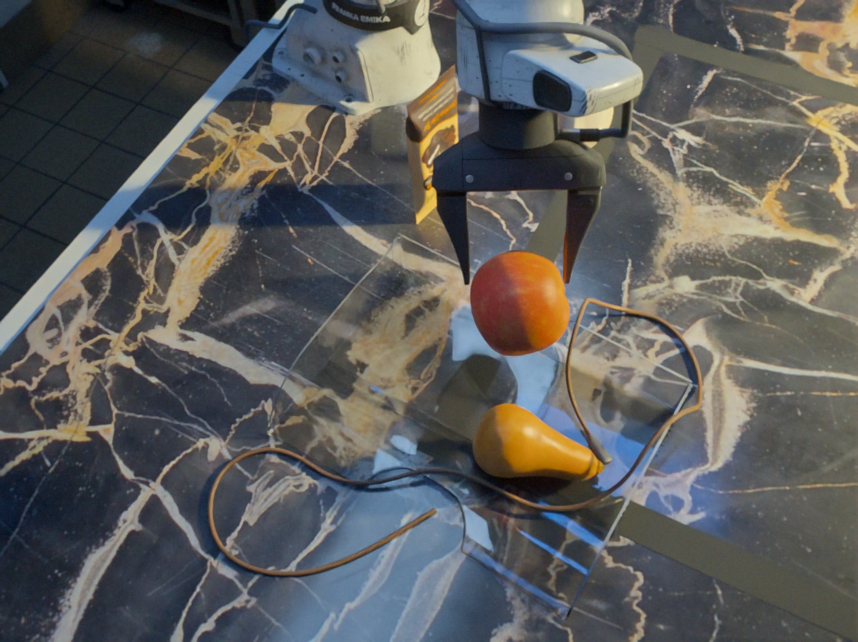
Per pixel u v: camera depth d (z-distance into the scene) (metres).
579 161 0.647
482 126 0.641
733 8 1.216
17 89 2.489
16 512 0.839
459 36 0.609
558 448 0.806
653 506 0.825
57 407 0.901
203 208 1.043
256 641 0.767
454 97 0.924
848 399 0.880
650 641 0.758
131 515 0.834
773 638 0.757
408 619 0.774
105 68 2.527
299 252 1.002
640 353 0.916
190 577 0.800
